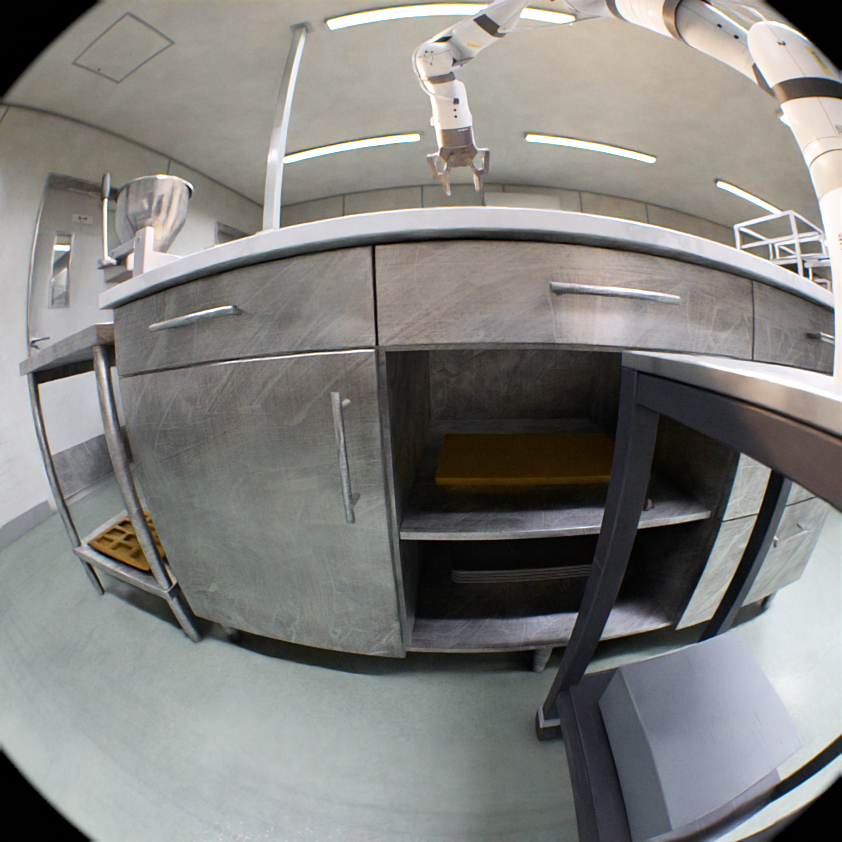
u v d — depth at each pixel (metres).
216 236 2.487
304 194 3.092
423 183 3.138
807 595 0.486
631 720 0.234
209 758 0.312
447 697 0.553
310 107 1.537
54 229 0.852
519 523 0.501
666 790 0.116
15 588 0.437
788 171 1.073
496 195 2.973
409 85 1.429
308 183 2.829
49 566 0.657
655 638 0.609
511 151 2.358
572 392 1.092
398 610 0.504
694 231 2.987
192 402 0.433
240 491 0.465
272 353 0.407
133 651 0.507
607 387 0.940
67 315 1.170
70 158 0.659
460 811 0.286
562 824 0.223
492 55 1.094
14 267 0.597
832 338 0.278
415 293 0.377
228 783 0.271
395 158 2.520
